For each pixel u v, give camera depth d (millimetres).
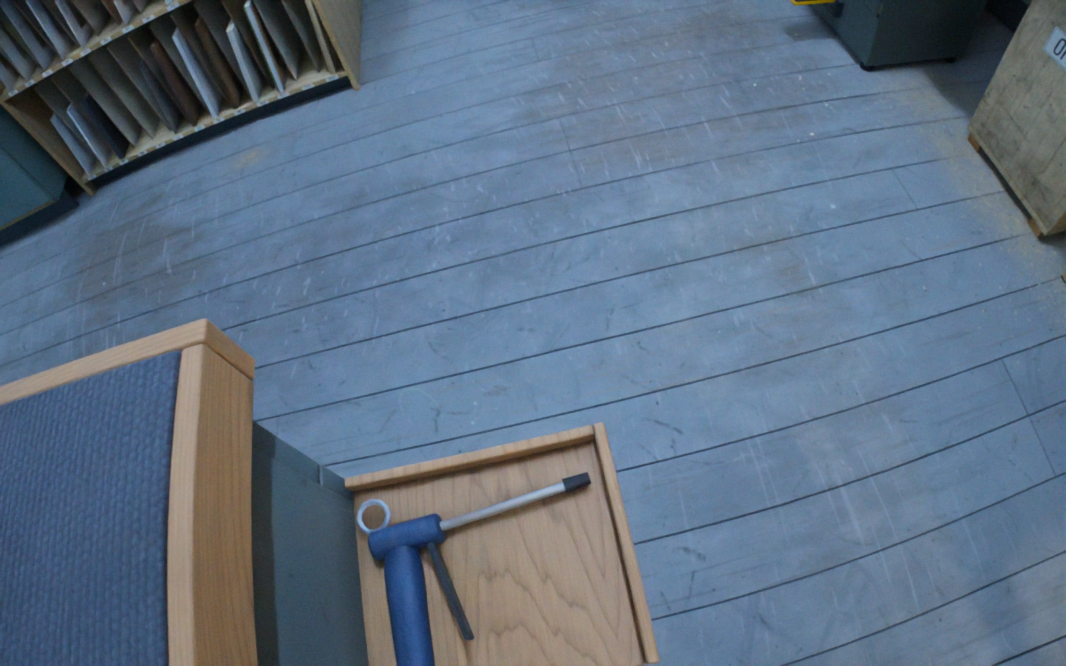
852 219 1256
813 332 1146
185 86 1679
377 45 1907
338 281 1420
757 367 1134
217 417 250
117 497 220
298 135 1737
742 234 1286
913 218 1228
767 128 1427
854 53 1527
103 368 258
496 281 1337
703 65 1581
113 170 1843
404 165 1575
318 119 1757
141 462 226
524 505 392
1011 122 1117
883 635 852
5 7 1209
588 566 365
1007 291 1096
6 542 218
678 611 949
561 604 356
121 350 260
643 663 331
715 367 1150
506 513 391
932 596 860
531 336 1255
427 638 346
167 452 227
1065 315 1036
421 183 1529
